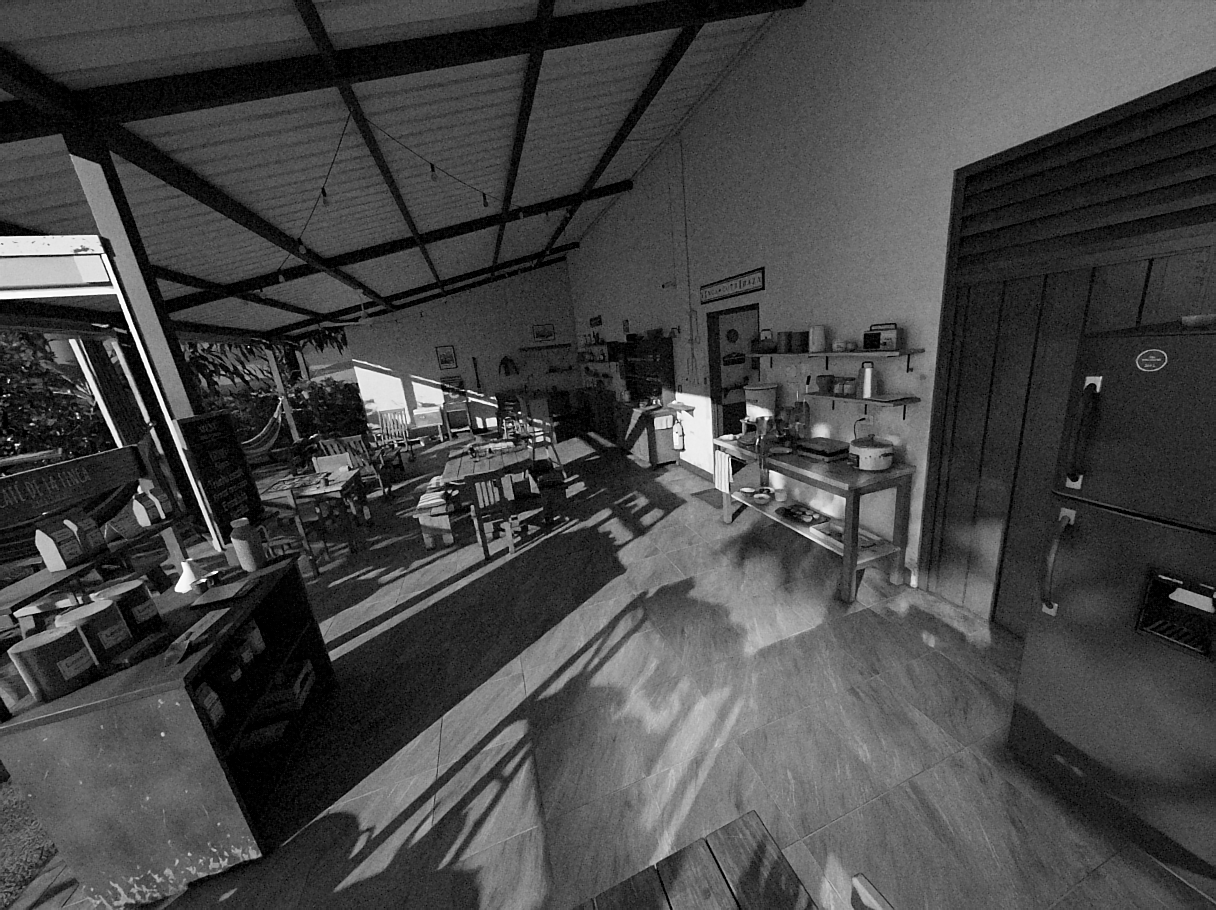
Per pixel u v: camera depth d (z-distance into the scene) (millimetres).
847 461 3007
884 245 2711
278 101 2390
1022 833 1522
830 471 2841
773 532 3950
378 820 1791
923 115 2362
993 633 2462
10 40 1624
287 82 2139
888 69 2495
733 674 2361
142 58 1871
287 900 1549
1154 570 1254
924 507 2795
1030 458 2208
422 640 2928
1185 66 1524
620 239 6975
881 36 2500
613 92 3559
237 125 2462
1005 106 2020
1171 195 1634
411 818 1785
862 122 2704
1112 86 1694
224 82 2064
